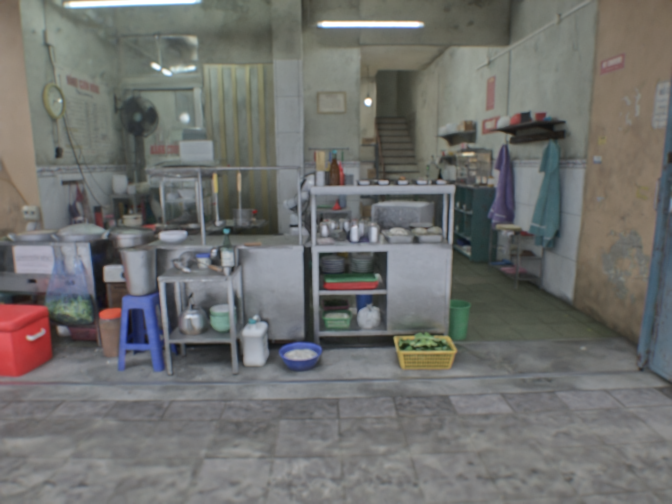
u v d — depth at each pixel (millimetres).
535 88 4497
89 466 1854
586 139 3627
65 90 3982
